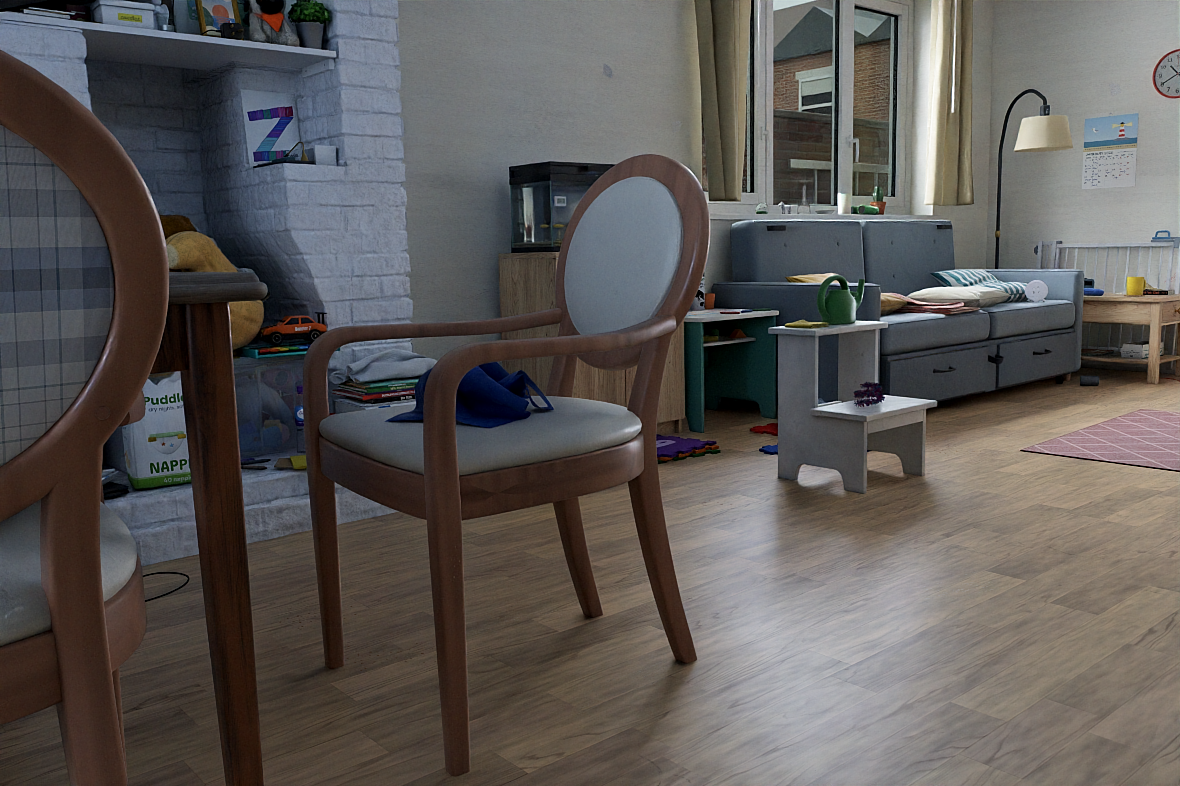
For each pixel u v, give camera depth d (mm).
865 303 4094
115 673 1341
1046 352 4994
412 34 3635
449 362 1399
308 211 3122
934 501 2975
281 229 3125
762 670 1821
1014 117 6208
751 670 1822
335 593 1859
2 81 713
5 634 844
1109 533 2611
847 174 5665
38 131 738
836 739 1561
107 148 771
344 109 3176
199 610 2203
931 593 2198
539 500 1530
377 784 1461
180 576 2442
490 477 1472
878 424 3103
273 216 3175
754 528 2737
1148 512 2801
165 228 2957
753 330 4485
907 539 2602
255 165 3289
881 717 1630
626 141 4354
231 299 1049
